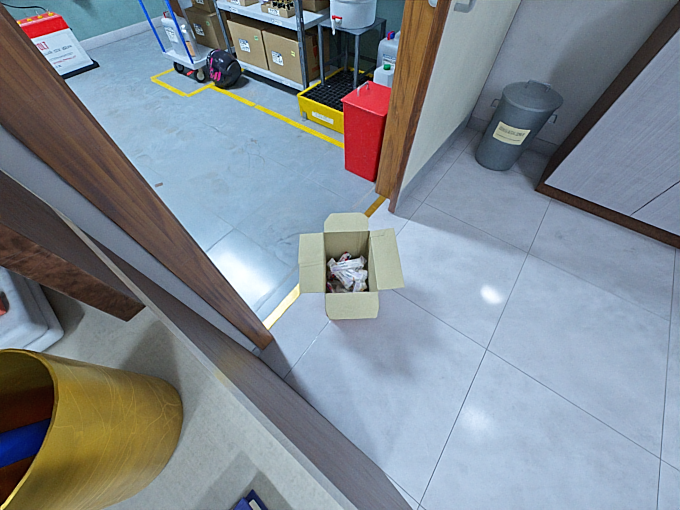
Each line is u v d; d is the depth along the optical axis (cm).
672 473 84.6
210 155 175.8
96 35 271.9
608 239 135.1
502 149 151.8
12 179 25.0
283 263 129.1
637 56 115.7
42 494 9.3
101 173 31.9
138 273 37.8
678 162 106.4
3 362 11.6
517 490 82.7
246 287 122.2
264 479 15.8
